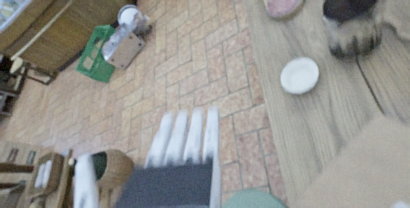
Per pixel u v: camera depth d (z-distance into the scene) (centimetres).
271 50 57.4
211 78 171.1
